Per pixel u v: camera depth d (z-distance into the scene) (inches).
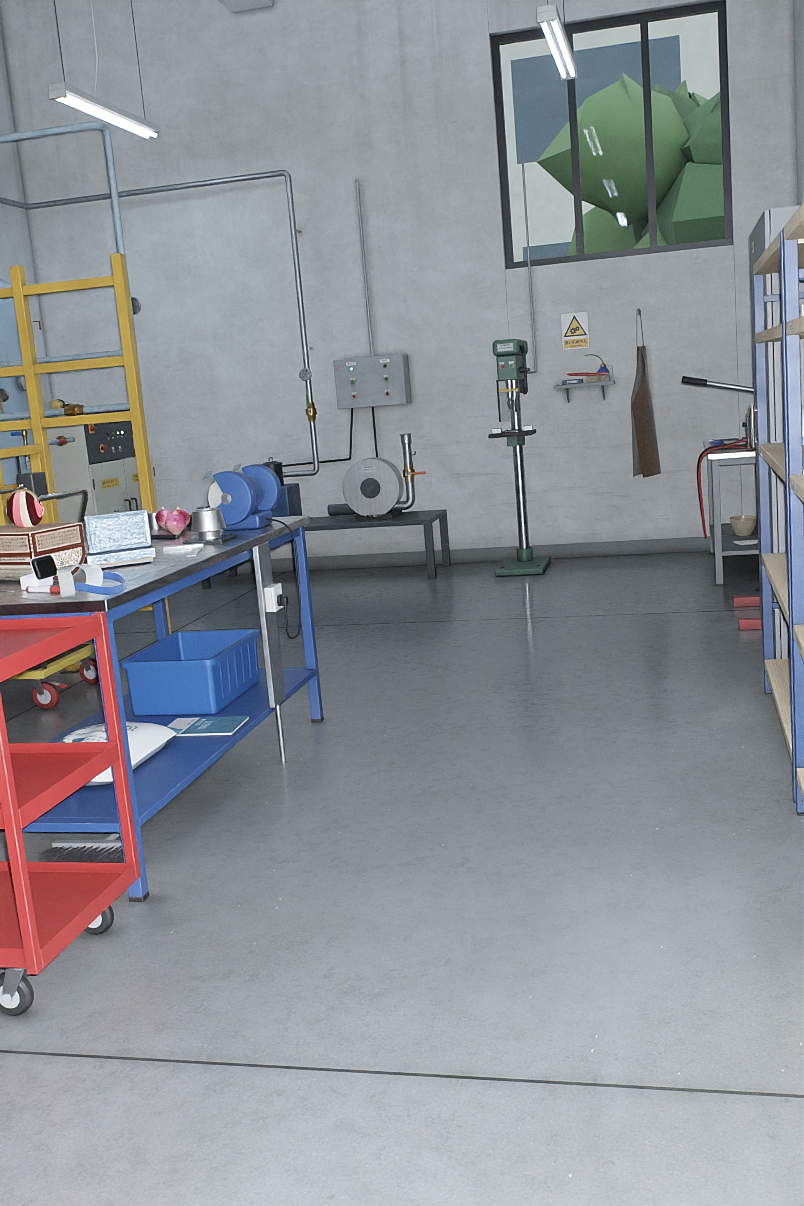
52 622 110.85
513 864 123.09
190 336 335.18
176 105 322.85
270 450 336.64
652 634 222.75
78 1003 101.86
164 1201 75.52
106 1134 83.05
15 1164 80.58
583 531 321.21
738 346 302.75
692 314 303.70
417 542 332.33
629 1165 75.14
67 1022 98.83
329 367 327.93
